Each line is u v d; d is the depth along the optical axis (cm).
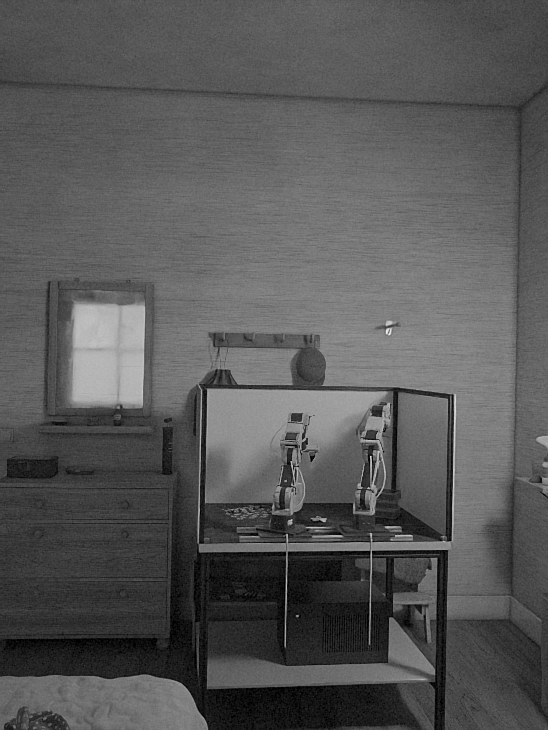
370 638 313.1
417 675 302.2
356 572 422.7
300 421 319.6
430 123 437.8
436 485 314.9
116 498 377.9
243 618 426.1
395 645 334.0
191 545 425.8
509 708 324.2
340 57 375.1
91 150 422.5
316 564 428.0
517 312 440.3
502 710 322.2
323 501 371.3
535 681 352.7
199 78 406.9
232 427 365.8
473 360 439.1
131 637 378.2
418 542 294.1
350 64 383.6
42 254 420.1
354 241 434.0
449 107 438.7
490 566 439.4
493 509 439.7
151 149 425.1
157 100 425.5
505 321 440.8
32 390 419.3
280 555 289.1
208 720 307.7
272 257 430.2
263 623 358.5
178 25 343.1
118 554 377.9
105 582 377.3
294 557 289.0
